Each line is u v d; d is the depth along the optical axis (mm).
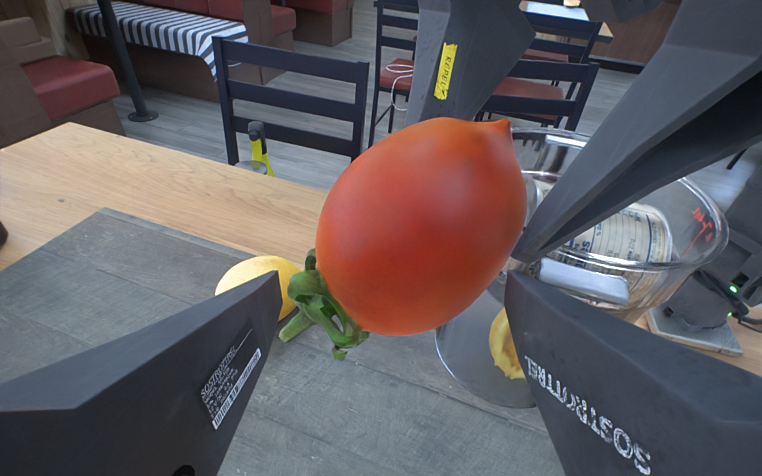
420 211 89
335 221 100
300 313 124
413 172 91
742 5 66
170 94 2722
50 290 429
